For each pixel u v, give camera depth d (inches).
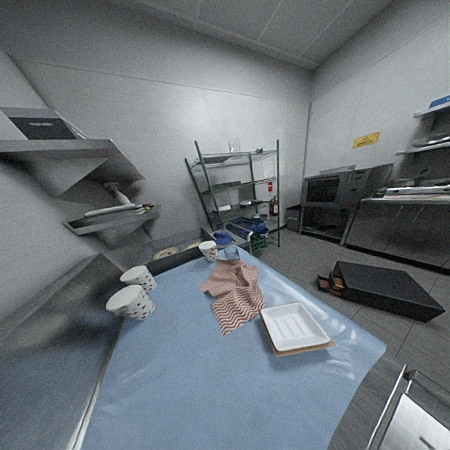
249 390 8.14
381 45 41.93
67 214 18.25
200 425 7.22
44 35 26.51
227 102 46.80
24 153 13.51
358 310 34.37
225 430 6.94
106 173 26.80
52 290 10.68
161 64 35.64
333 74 53.19
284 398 7.61
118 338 12.80
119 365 10.60
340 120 57.70
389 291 31.54
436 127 40.69
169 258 26.03
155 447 6.81
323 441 6.22
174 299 16.40
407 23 37.23
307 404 7.29
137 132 38.84
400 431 6.20
